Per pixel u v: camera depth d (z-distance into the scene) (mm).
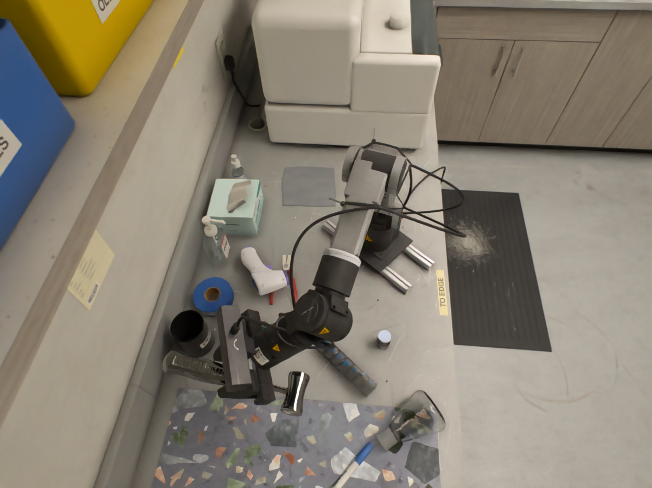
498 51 1956
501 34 1890
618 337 1865
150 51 369
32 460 573
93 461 714
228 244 1065
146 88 343
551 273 2049
